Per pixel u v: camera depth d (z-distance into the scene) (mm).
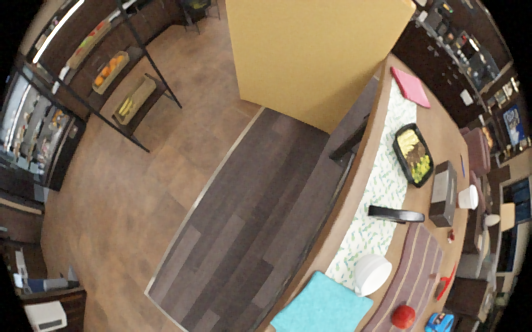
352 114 1503
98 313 873
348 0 414
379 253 342
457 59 890
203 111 1483
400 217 291
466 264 726
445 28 769
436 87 1586
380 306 300
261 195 1300
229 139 1411
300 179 1334
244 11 659
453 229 315
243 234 1226
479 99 804
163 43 1833
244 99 1489
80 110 1284
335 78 869
